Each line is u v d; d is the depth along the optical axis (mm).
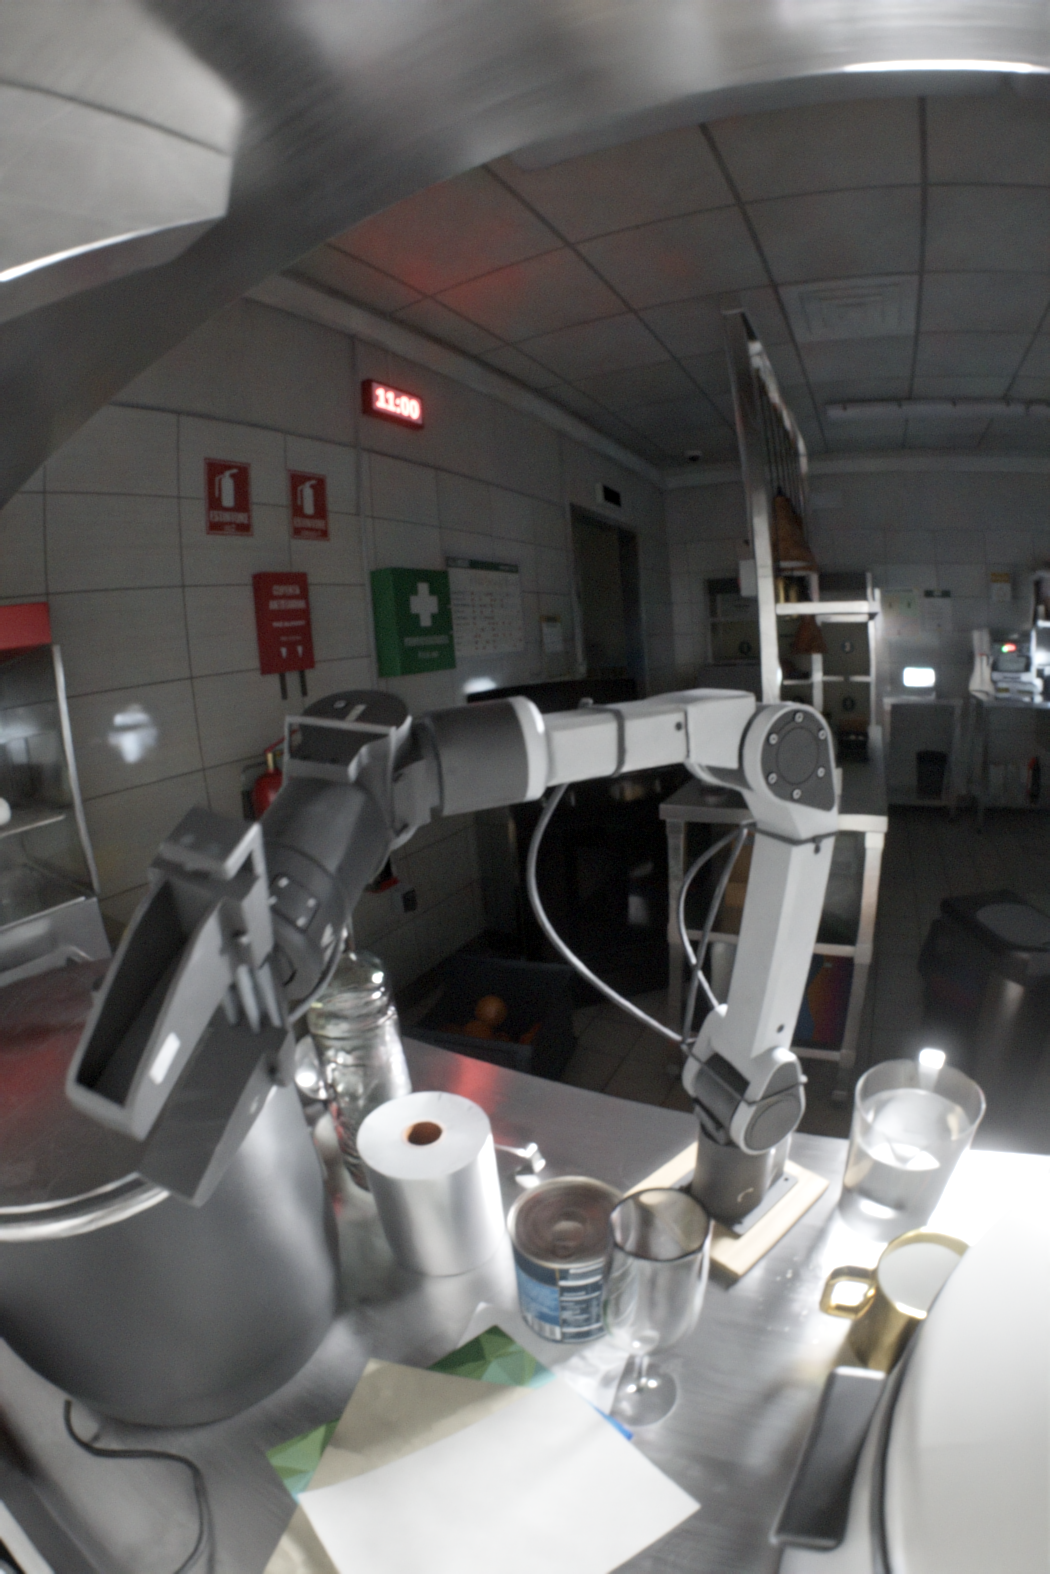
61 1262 220
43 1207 220
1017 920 1282
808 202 1360
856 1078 1739
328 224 134
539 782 349
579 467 3621
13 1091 303
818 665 2812
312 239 140
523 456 3059
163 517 1473
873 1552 87
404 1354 365
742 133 1082
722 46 70
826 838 419
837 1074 1613
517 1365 354
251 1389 293
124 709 1435
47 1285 216
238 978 222
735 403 1423
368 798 299
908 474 3985
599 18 65
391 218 1486
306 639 1898
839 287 1866
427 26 66
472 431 2668
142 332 167
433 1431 295
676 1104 1777
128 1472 216
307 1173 391
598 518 3851
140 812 1488
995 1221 200
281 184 111
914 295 1794
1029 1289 149
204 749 1657
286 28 59
